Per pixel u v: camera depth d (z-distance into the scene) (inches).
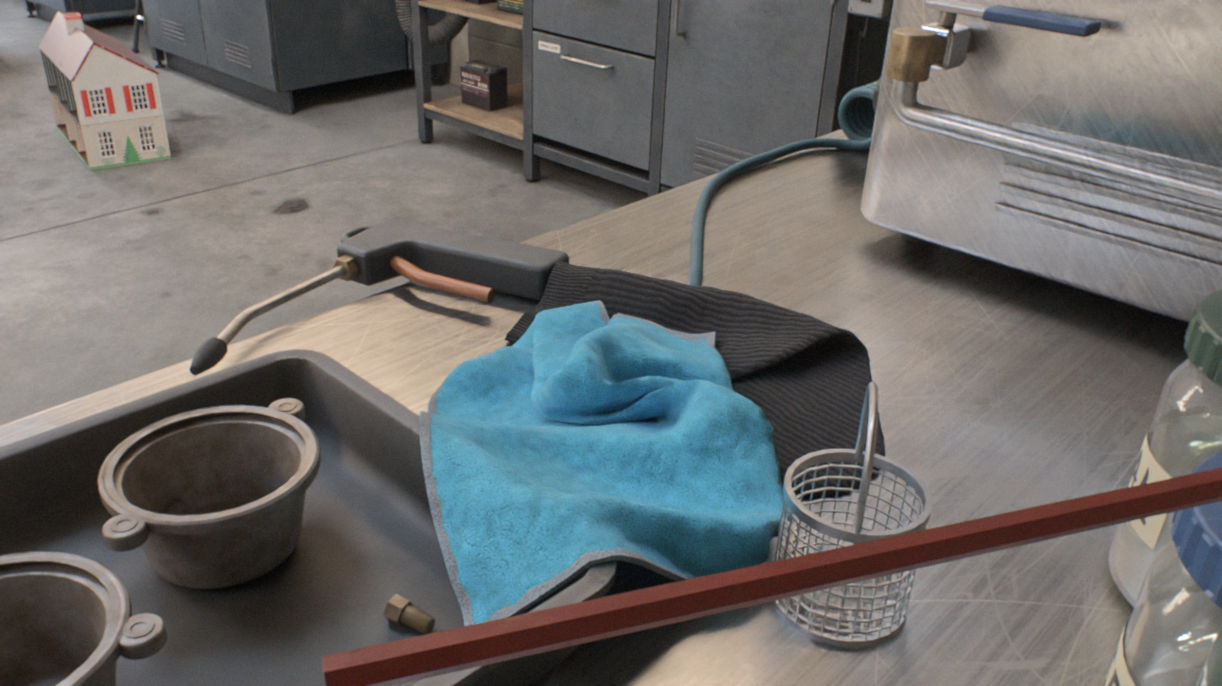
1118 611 14.54
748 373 19.50
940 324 22.33
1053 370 20.68
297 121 155.18
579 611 2.18
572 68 122.66
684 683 13.10
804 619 13.83
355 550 14.89
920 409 19.18
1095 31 20.14
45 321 96.53
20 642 12.38
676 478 15.77
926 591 14.77
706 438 15.90
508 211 125.46
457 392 18.67
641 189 121.81
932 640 13.92
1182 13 19.74
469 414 18.32
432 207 125.77
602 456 16.13
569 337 19.85
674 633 13.87
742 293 23.37
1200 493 2.66
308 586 14.20
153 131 135.69
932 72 23.51
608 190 133.22
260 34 151.69
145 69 132.06
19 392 85.44
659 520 13.92
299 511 14.34
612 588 14.60
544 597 13.02
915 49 20.92
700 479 15.69
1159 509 2.62
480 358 19.19
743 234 26.50
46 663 12.53
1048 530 2.52
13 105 157.44
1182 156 20.55
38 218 118.45
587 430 16.45
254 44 153.76
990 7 21.12
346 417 16.72
